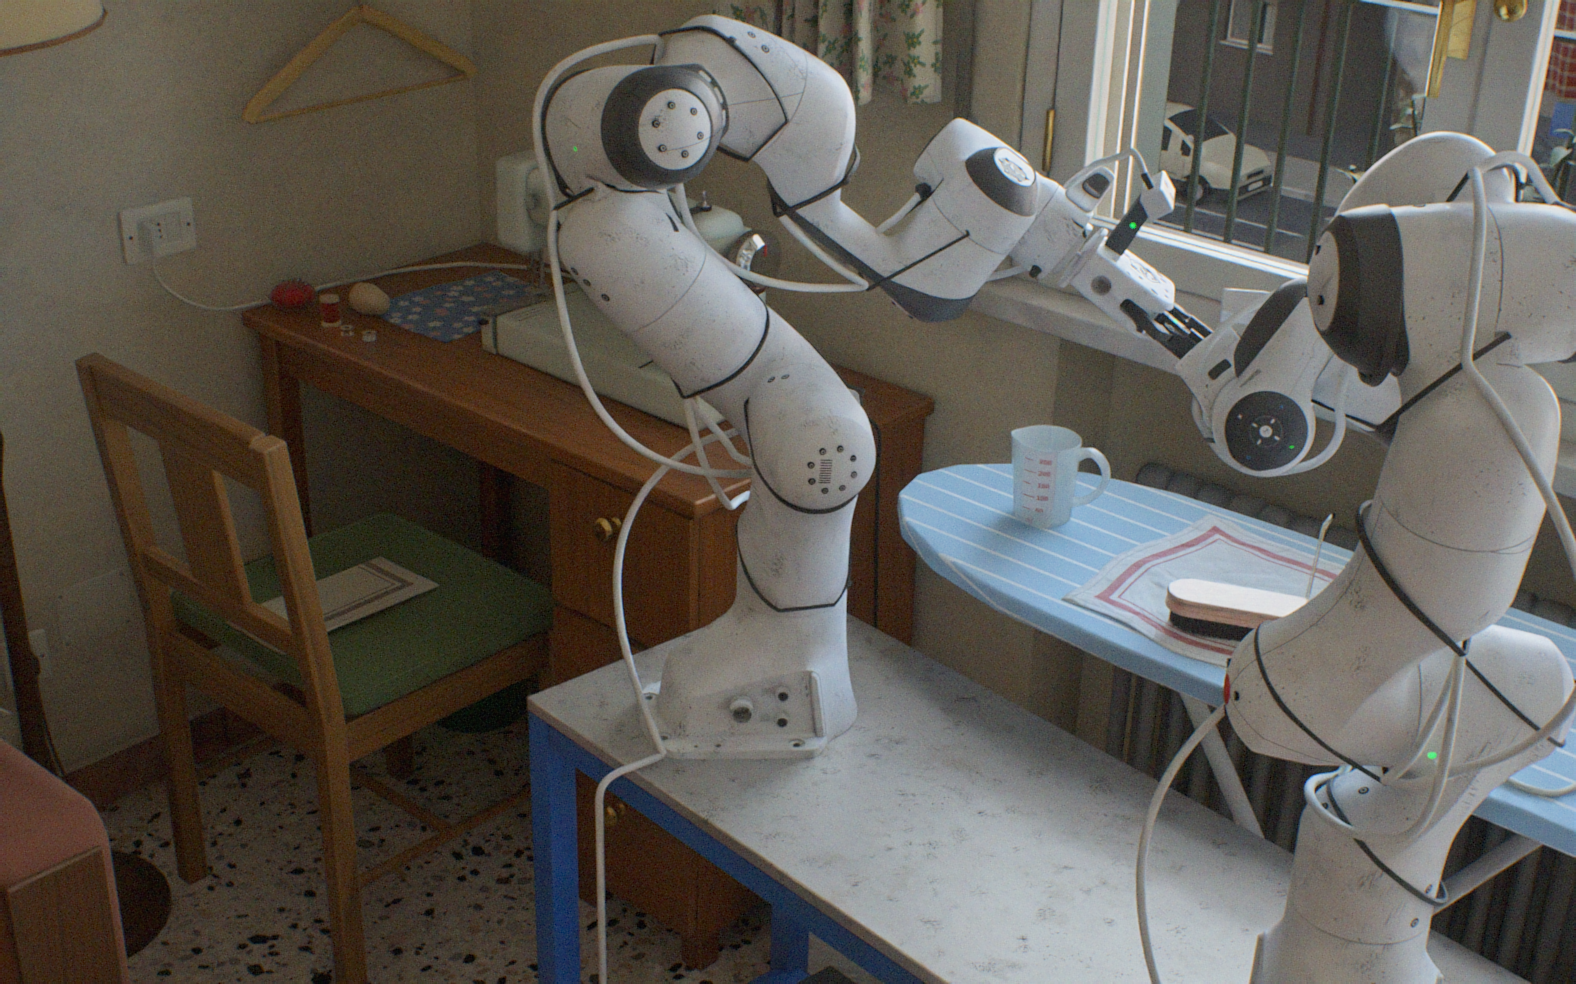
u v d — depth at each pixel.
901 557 2.926
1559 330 1.344
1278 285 2.469
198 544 2.646
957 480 2.365
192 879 3.026
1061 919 1.810
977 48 2.633
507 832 3.177
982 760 2.039
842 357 2.970
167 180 2.944
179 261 3.003
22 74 2.726
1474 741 1.484
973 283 2.029
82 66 2.788
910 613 2.992
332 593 2.847
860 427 1.865
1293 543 2.245
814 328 2.988
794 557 1.969
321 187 3.153
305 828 3.170
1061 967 1.750
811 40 2.667
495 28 3.238
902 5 2.589
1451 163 1.415
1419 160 1.422
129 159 2.887
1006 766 2.031
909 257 2.019
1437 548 1.366
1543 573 2.501
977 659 2.988
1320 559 2.210
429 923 2.967
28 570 2.977
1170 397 2.782
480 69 3.294
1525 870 2.510
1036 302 2.647
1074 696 3.057
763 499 1.929
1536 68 2.186
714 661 2.028
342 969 2.792
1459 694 1.423
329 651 2.574
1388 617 1.421
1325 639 1.463
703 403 2.693
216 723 3.324
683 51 1.814
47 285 2.853
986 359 2.792
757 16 2.708
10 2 2.247
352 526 3.061
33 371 2.880
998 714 2.119
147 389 2.541
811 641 2.019
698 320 1.834
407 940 2.930
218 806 3.215
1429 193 1.413
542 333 2.851
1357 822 1.547
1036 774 2.020
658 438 2.689
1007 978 1.734
